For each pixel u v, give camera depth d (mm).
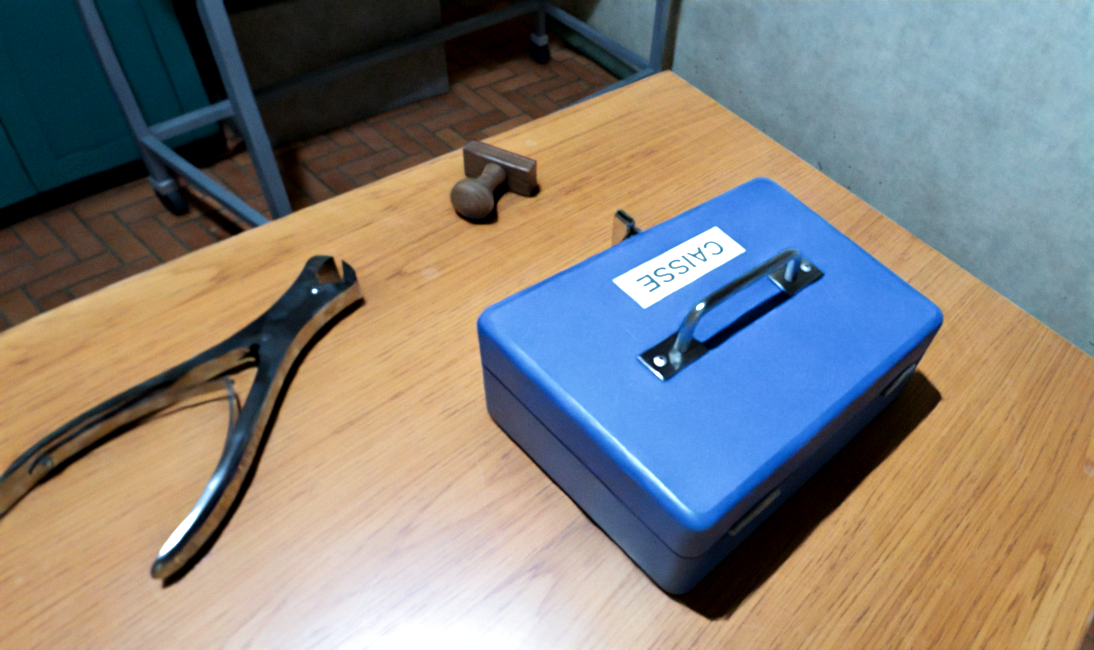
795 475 435
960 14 1717
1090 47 1597
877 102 1970
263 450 401
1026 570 495
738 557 442
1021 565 496
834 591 446
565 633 387
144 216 1540
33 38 1247
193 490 377
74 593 334
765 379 416
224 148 1719
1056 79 1675
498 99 2121
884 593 454
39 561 337
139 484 372
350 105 1853
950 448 543
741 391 406
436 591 381
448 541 399
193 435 395
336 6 1673
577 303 412
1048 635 468
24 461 345
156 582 347
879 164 2075
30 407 378
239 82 1100
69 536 347
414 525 399
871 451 521
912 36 1813
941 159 1955
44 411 379
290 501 388
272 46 1611
